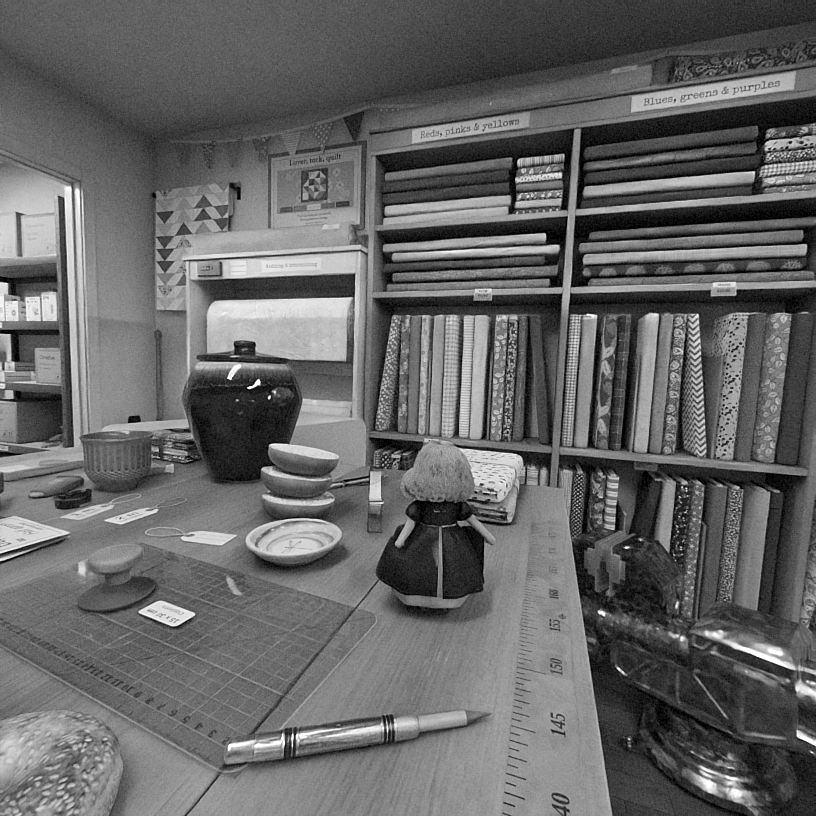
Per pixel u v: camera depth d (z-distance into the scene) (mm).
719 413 1626
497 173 1798
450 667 282
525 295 1787
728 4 1590
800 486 1547
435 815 188
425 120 1874
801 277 1503
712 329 1809
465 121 1782
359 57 1926
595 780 206
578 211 1678
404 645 303
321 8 1671
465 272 1869
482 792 199
